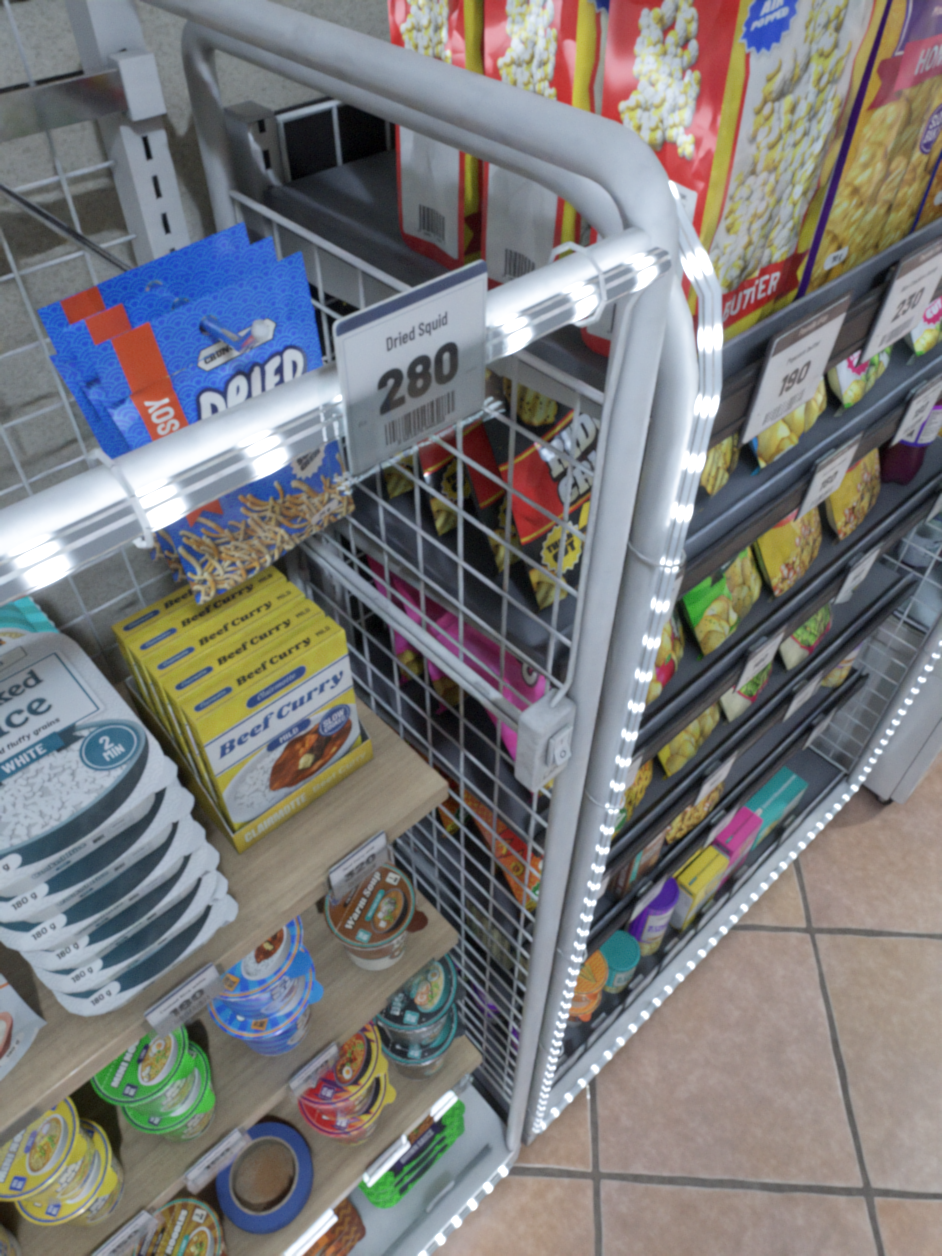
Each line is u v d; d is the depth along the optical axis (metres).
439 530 0.784
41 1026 0.628
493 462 0.700
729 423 0.499
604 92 0.420
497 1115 1.557
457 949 1.241
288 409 0.266
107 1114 0.853
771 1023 1.663
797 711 1.655
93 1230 0.790
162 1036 0.656
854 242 0.546
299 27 0.436
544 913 0.783
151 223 0.624
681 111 0.400
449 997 0.996
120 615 0.975
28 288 0.721
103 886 0.547
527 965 1.228
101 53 0.545
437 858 1.177
